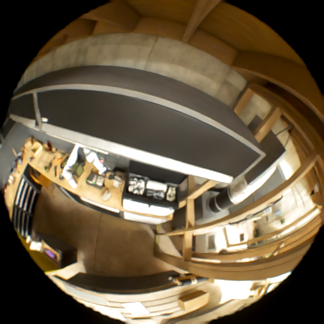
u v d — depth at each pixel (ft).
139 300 1.186
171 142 1.432
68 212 4.754
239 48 1.129
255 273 0.559
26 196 2.088
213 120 1.145
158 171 3.795
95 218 5.534
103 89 0.894
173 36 1.338
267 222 7.950
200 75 2.199
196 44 1.459
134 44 1.550
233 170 1.799
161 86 1.350
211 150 1.487
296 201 4.881
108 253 4.368
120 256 4.549
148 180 3.783
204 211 4.677
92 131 1.319
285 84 0.497
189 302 1.161
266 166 1.674
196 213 5.090
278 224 6.170
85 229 4.719
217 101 2.289
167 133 1.331
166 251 5.751
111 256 4.307
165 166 1.645
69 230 4.023
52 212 3.947
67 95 0.843
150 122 1.227
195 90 2.091
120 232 5.665
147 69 2.155
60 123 1.154
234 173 1.866
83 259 3.190
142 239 5.873
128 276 3.665
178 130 1.290
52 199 4.484
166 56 1.872
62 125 1.189
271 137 1.622
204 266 1.771
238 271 0.917
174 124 1.233
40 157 3.191
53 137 3.457
